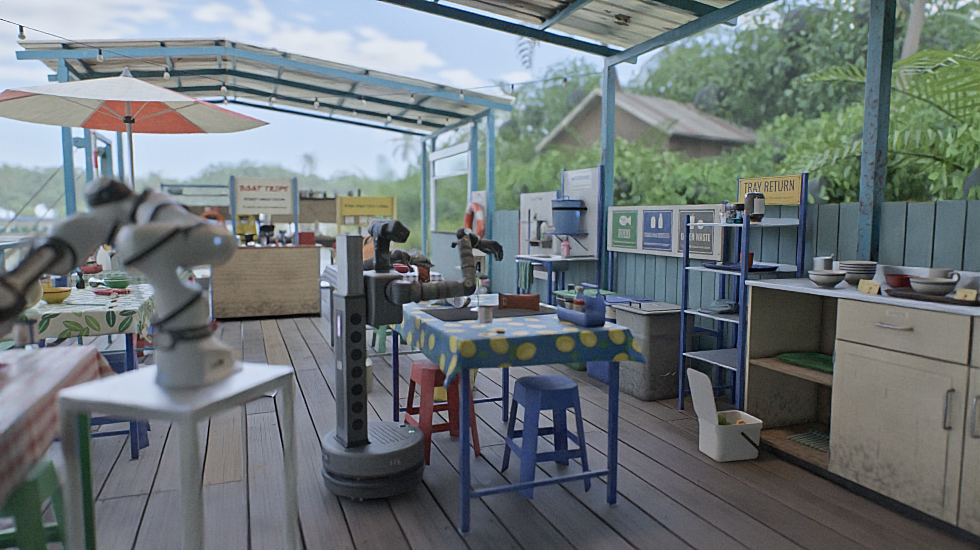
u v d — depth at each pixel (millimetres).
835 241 3348
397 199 36166
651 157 15283
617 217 5126
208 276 7519
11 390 1591
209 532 2366
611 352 2470
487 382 4512
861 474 2622
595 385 4437
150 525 2415
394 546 2269
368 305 2647
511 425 2895
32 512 1748
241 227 9511
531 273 5465
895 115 8936
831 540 2314
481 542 2297
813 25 19191
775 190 3609
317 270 7298
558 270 5487
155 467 2973
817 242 3452
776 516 2499
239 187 6960
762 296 3209
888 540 2313
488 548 2256
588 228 5574
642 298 4570
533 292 6834
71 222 1552
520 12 4936
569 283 6078
